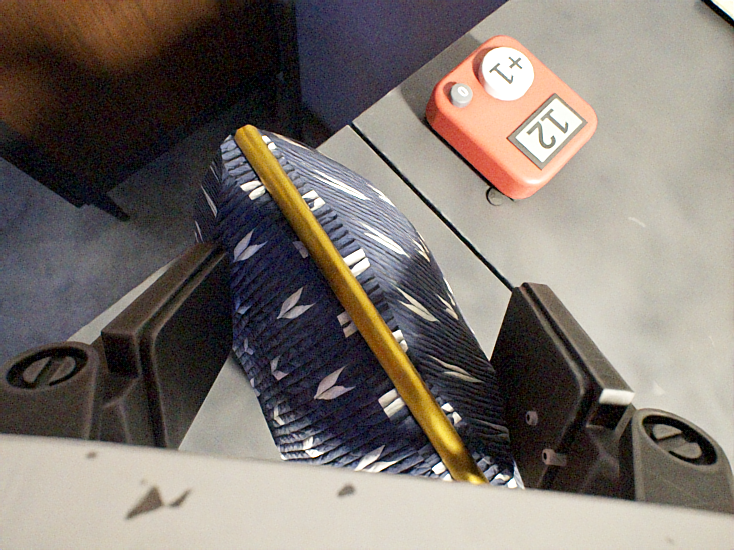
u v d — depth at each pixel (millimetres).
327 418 90
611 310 199
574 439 69
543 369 79
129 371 65
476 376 96
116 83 775
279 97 1325
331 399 89
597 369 68
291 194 89
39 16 599
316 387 91
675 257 209
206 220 100
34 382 56
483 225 202
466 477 80
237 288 99
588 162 217
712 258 211
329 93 1142
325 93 1160
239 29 888
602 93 228
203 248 92
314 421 93
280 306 94
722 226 216
